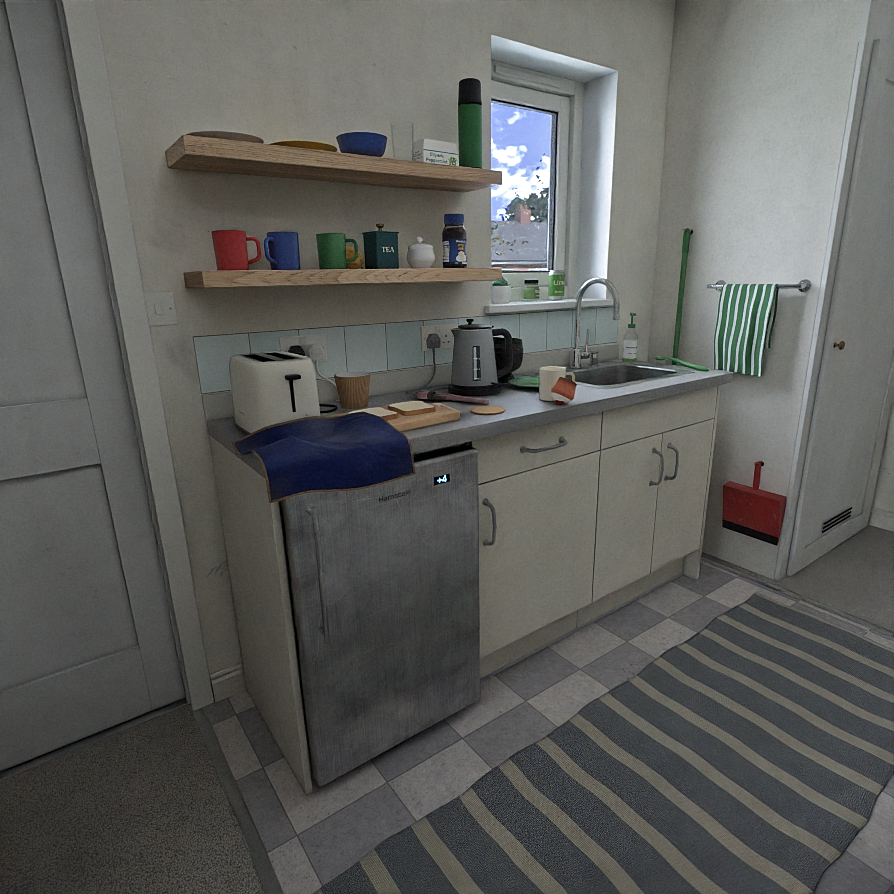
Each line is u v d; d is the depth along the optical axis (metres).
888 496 2.896
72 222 1.395
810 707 1.734
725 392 2.487
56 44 1.307
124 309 1.438
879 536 2.845
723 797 1.444
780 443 2.338
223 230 1.413
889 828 1.362
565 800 1.444
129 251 1.417
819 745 1.595
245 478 1.380
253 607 1.568
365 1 1.630
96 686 1.666
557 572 1.895
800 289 2.163
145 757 1.614
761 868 1.269
